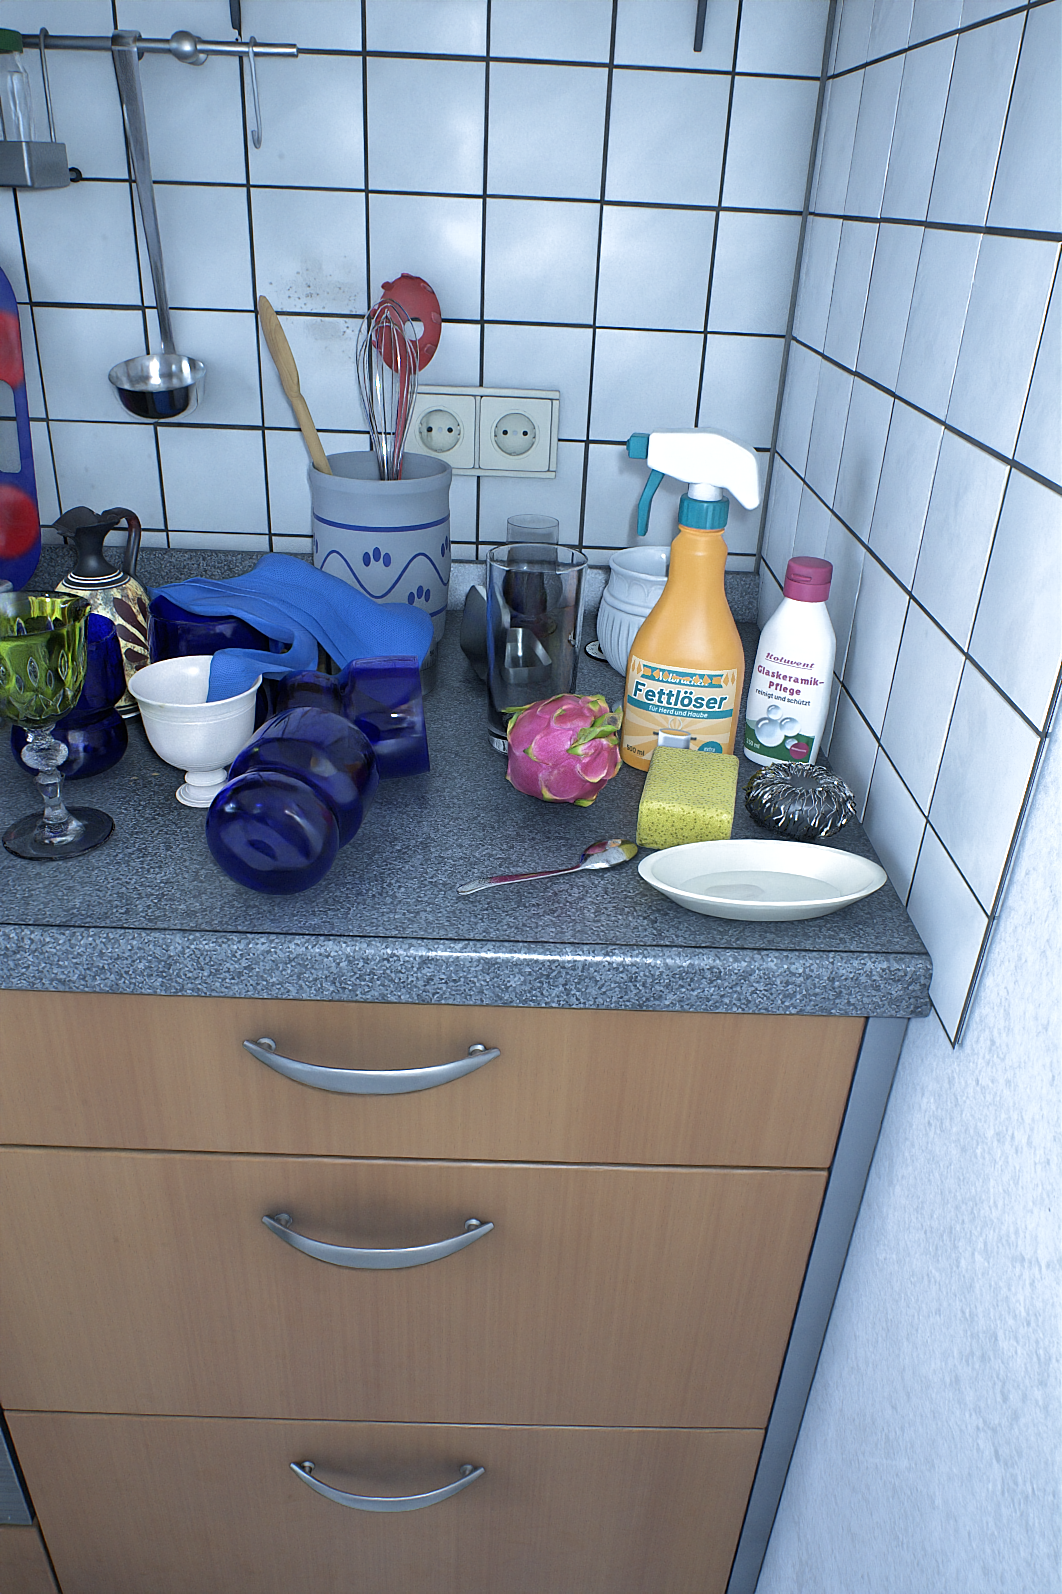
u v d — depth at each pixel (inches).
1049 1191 19.86
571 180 38.09
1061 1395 19.08
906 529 27.81
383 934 25.19
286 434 42.03
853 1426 29.86
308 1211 29.73
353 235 38.83
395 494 36.87
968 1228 23.20
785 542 40.37
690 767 30.09
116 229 38.64
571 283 39.64
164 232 38.69
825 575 30.54
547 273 39.48
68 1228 30.01
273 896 26.31
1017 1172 21.12
